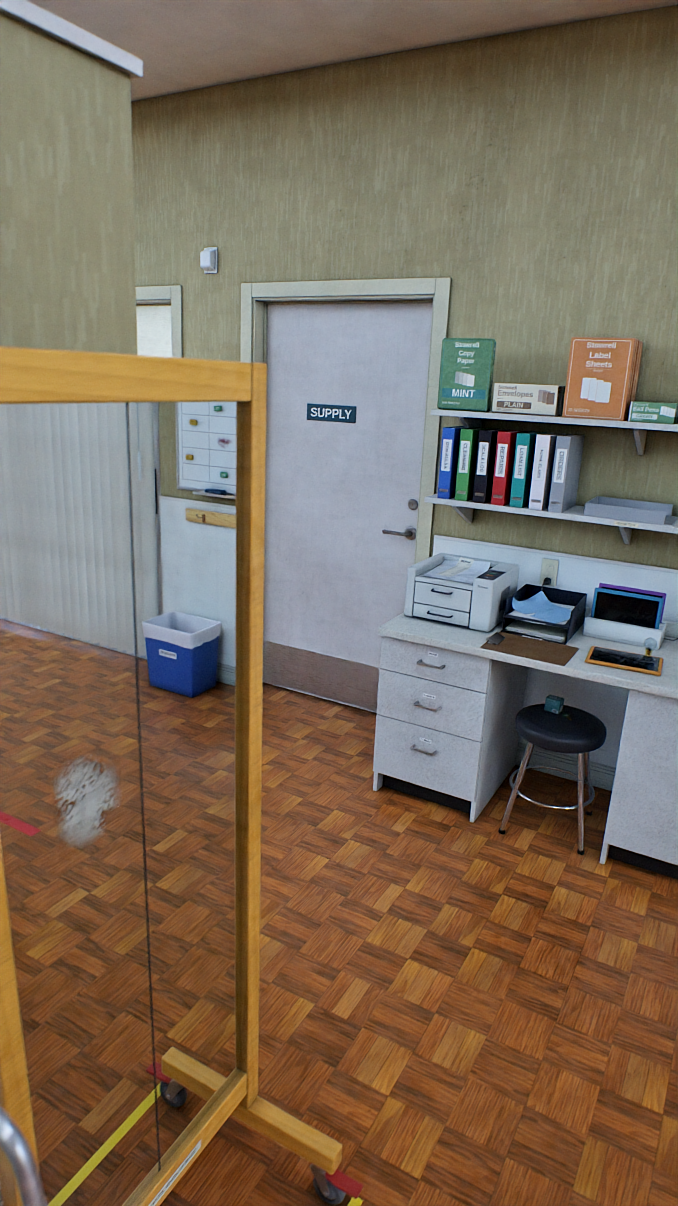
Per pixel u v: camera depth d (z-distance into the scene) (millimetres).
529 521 3247
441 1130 1767
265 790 3218
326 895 2576
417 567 3083
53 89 1168
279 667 4240
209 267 3697
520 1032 2052
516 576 3186
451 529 3434
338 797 3188
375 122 3169
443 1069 1930
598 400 2764
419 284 3229
